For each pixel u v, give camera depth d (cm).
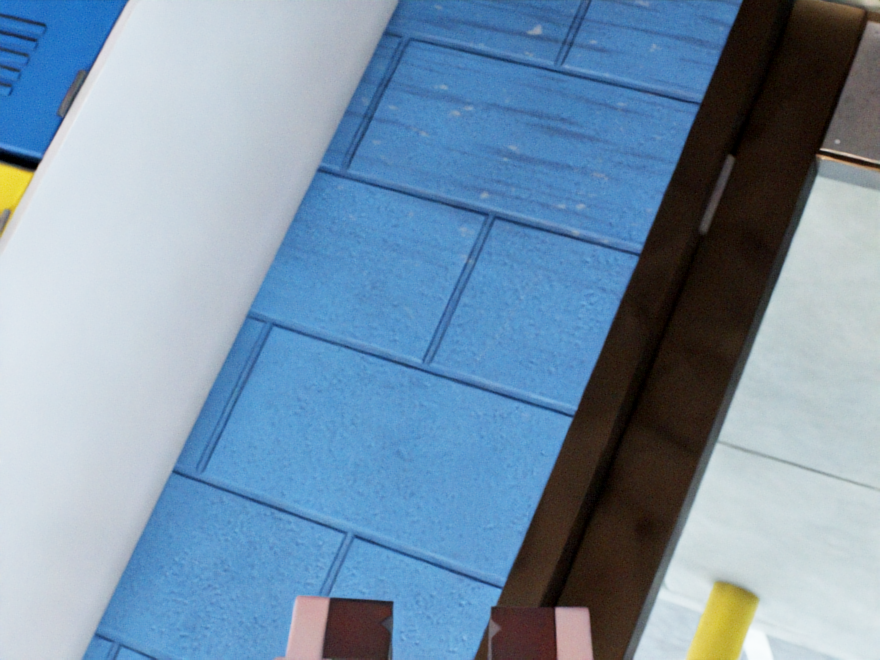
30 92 165.3
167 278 184.7
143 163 174.8
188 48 176.5
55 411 172.4
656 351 192.6
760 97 201.3
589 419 185.7
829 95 199.0
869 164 194.0
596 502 187.1
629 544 182.8
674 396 188.5
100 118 166.1
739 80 198.4
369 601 25.4
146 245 179.3
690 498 185.6
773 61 202.8
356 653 24.3
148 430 189.5
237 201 193.6
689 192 194.0
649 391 189.5
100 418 180.1
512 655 24.3
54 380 170.8
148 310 183.0
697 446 185.3
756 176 197.1
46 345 168.0
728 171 197.5
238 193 193.4
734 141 199.0
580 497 182.2
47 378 169.6
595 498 186.3
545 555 180.6
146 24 168.7
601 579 181.9
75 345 172.5
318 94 203.8
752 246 193.5
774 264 192.2
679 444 186.0
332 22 202.2
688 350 190.3
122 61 166.8
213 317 195.7
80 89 164.3
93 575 187.0
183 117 179.1
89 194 167.8
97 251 171.6
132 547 193.0
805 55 202.0
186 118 179.7
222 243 193.1
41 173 160.8
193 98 179.9
